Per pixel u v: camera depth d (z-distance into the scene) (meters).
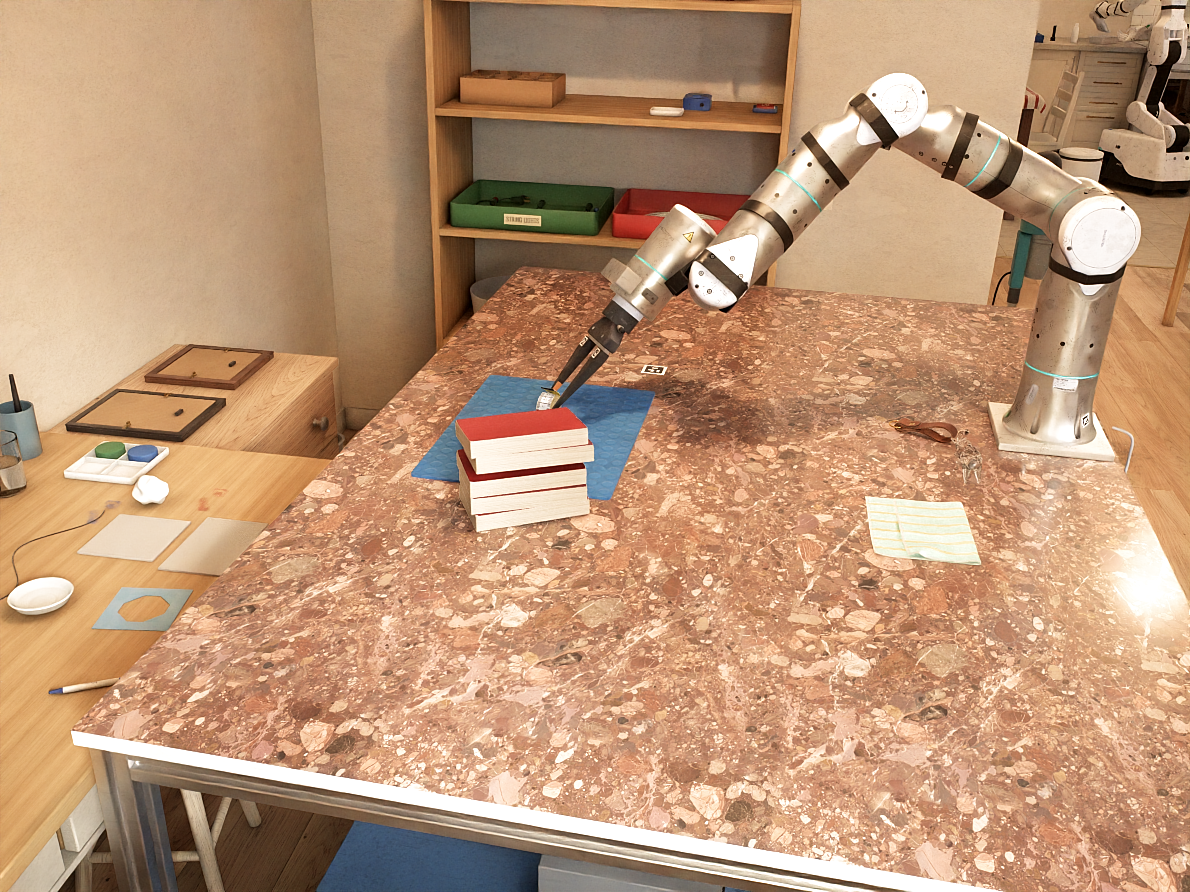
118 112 2.513
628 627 1.459
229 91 3.008
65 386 2.412
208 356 2.717
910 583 1.573
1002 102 3.268
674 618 1.481
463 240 3.565
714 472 1.872
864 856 1.112
